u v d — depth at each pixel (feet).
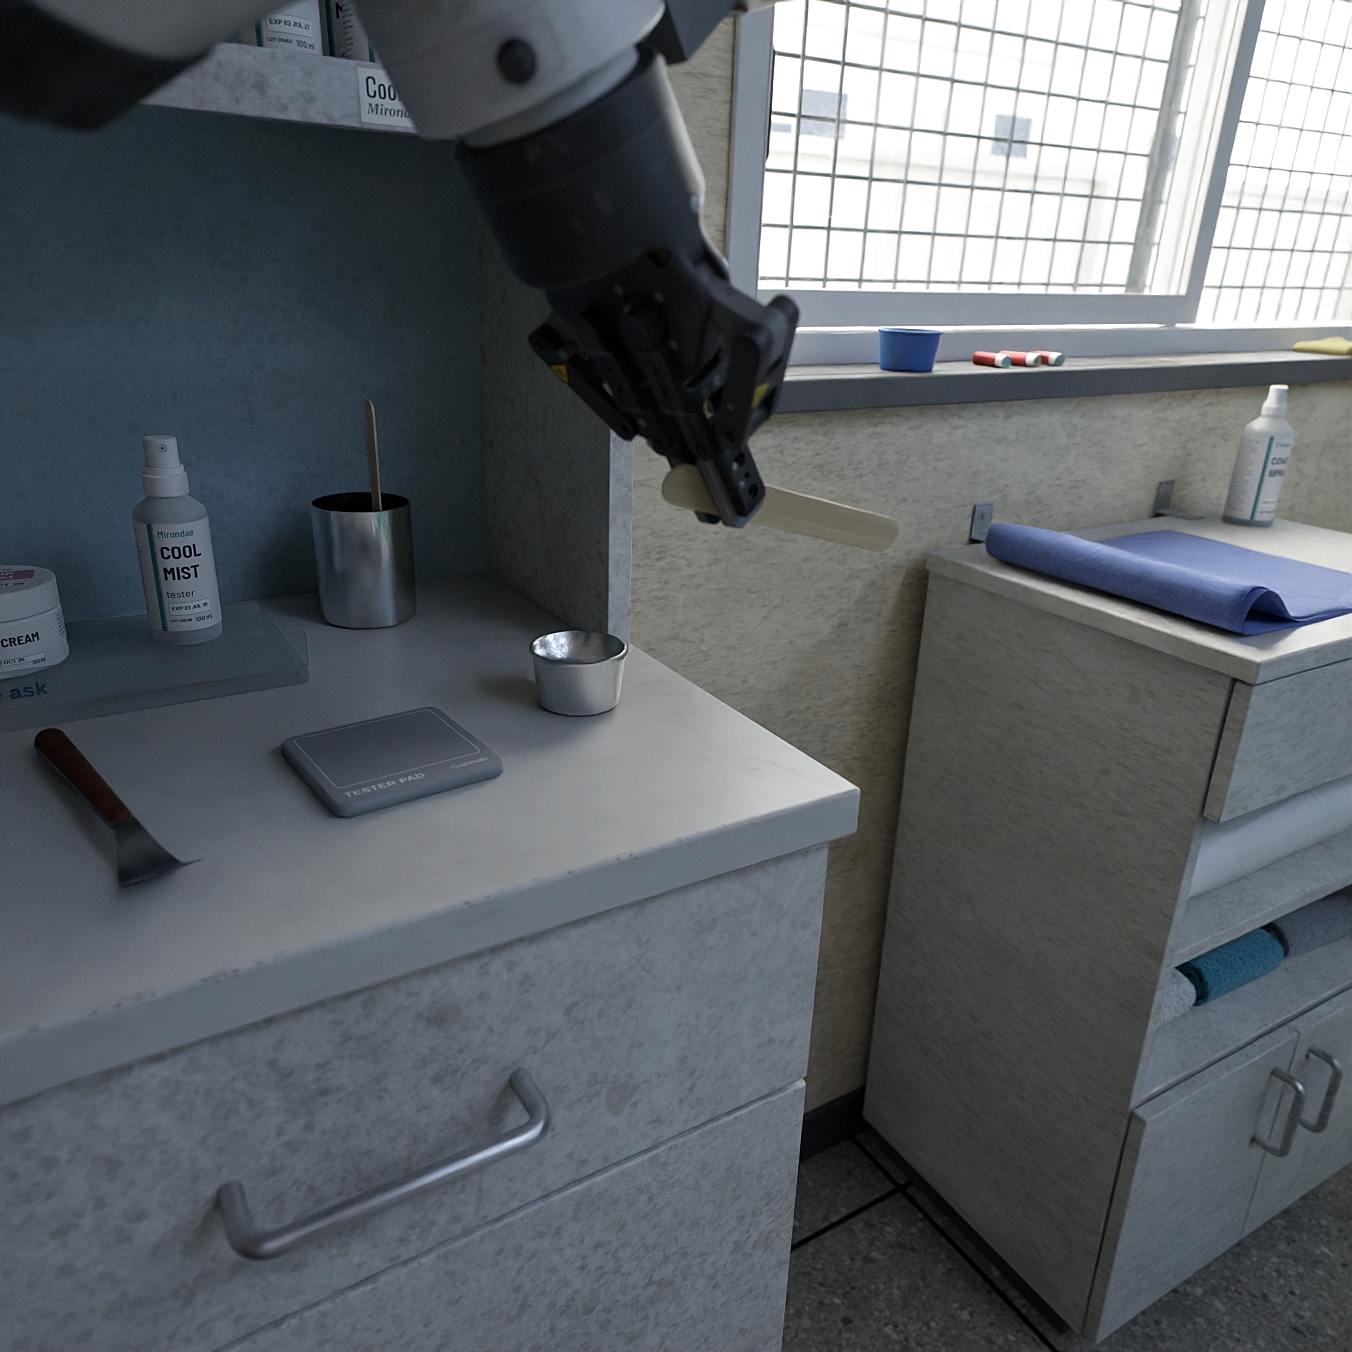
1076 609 3.346
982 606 3.703
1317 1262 4.432
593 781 1.796
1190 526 4.380
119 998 1.249
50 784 1.725
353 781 1.711
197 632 2.223
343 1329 1.639
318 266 2.474
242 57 1.667
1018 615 3.573
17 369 2.240
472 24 0.975
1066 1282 3.907
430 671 2.239
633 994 1.734
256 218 2.378
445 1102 1.598
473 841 1.600
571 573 2.485
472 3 0.964
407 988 1.494
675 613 3.453
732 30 2.911
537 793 1.749
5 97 0.744
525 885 1.499
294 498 2.615
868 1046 4.826
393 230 2.535
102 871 1.495
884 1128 4.699
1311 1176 4.487
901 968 4.412
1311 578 3.631
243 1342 1.553
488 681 2.198
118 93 0.793
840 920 4.425
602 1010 1.709
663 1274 2.018
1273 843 3.701
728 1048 1.906
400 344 2.628
